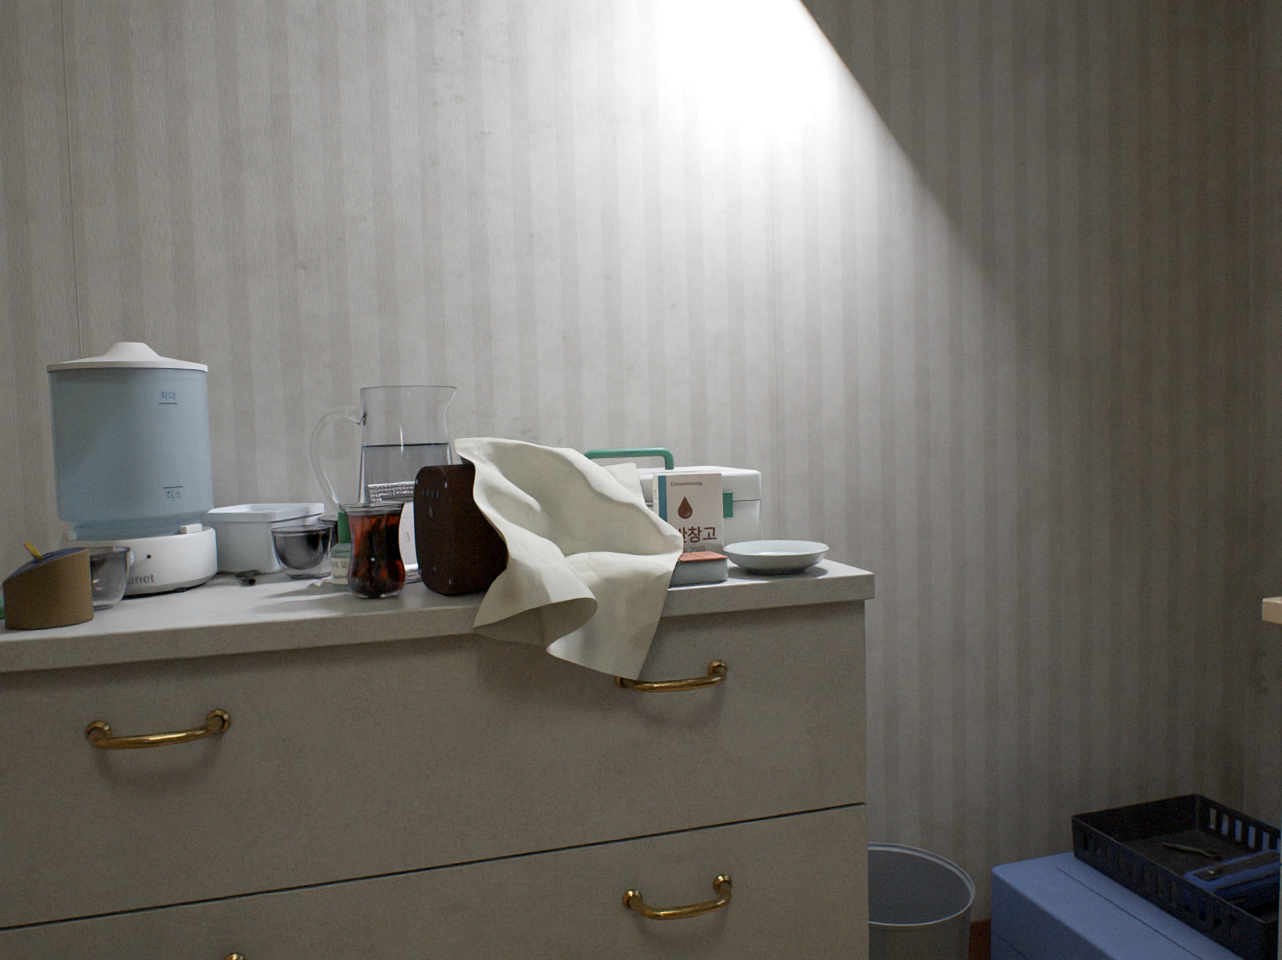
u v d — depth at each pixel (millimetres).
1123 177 1552
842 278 1423
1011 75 1485
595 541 947
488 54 1265
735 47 1359
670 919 900
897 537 1470
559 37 1290
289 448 1222
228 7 1176
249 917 836
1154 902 1308
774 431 1405
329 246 1223
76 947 798
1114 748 1605
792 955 984
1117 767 1609
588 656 860
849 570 984
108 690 796
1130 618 1600
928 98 1447
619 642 879
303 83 1205
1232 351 1632
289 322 1215
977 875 1542
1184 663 1637
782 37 1378
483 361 1284
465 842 885
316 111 1211
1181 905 1261
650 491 1073
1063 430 1544
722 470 1143
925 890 1391
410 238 1250
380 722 859
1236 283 1627
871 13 1414
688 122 1346
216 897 828
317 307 1223
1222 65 1597
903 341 1456
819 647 975
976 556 1511
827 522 1436
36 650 762
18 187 1123
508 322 1291
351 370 1238
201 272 1183
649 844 935
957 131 1464
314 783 845
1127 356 1572
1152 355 1586
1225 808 1478
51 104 1128
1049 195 1515
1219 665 1659
